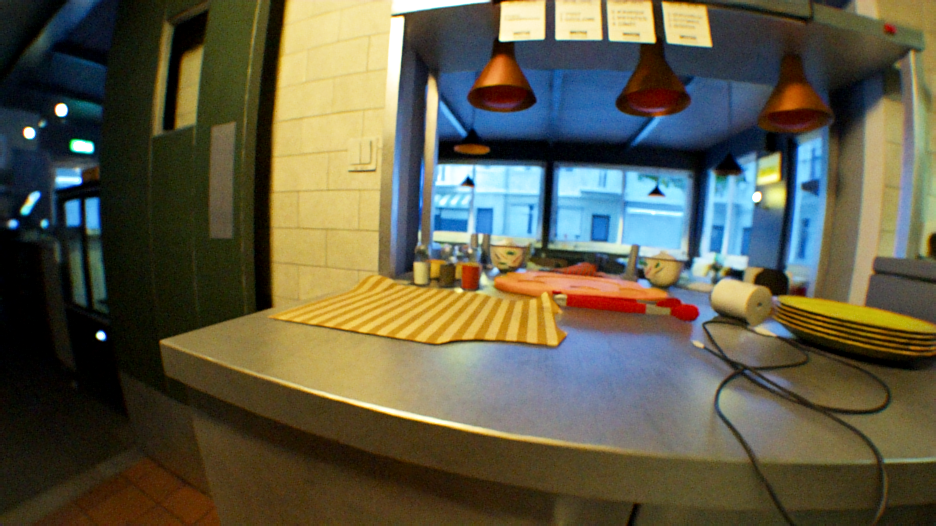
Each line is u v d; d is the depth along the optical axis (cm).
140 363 98.6
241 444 28.6
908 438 13.3
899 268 32.9
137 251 89.7
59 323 153.6
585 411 21.2
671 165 485.7
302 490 27.0
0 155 250.9
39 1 120.5
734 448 16.0
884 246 47.2
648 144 476.3
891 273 34.5
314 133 80.1
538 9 50.5
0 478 71.4
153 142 81.2
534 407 21.8
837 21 36.1
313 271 85.6
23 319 199.2
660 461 16.2
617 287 66.4
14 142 264.8
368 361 28.1
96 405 135.1
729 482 15.2
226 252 76.4
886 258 35.5
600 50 66.4
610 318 47.6
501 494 21.4
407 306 48.3
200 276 80.7
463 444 19.4
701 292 78.6
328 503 26.3
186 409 92.6
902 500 11.7
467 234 602.8
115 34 84.1
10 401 114.2
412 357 29.7
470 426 19.3
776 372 26.6
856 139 52.2
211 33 69.9
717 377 26.2
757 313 44.7
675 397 22.9
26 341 185.9
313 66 77.7
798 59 48.3
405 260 84.9
